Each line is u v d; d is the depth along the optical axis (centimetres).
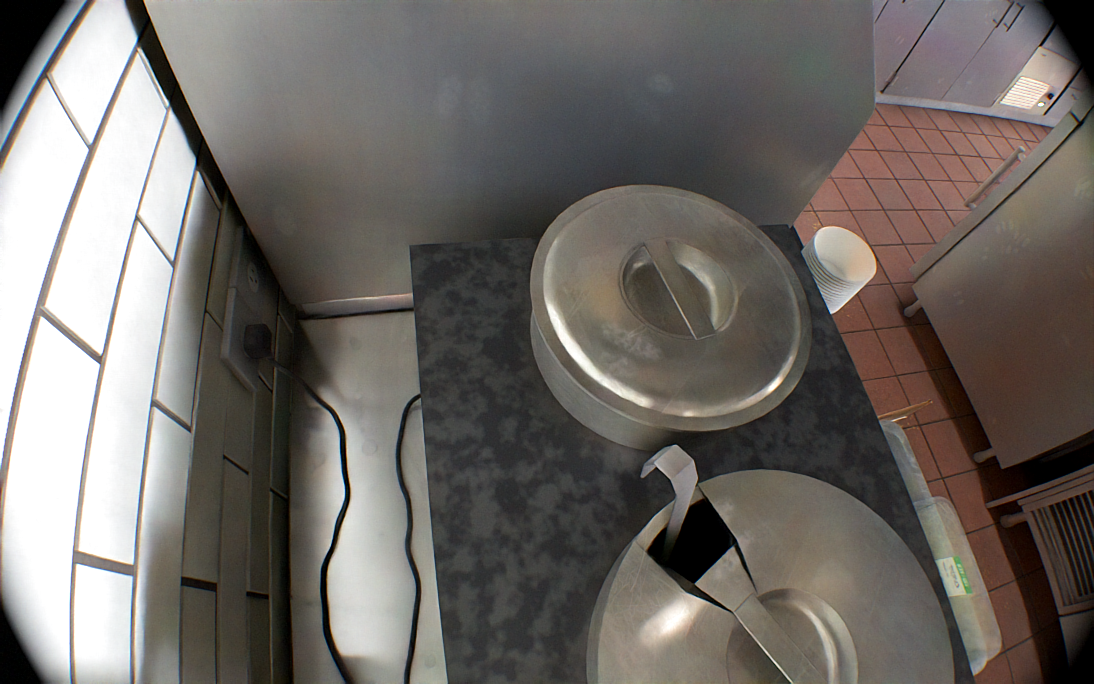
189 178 45.0
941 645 30.5
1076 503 132.2
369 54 40.7
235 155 46.3
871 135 256.9
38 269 24.7
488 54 42.9
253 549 51.5
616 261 40.3
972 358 168.8
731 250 42.5
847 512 34.1
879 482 44.0
